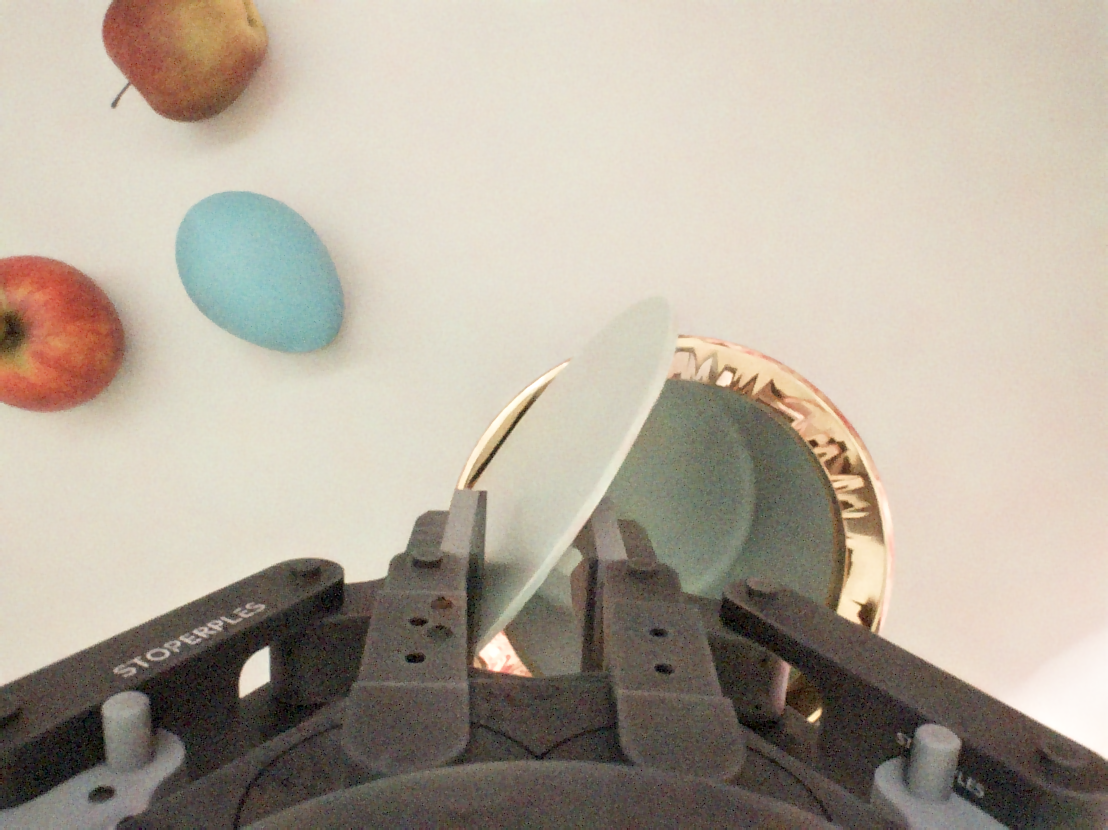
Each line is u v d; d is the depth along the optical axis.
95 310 0.361
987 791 0.096
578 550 0.159
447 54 0.395
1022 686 0.417
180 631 0.112
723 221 0.401
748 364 0.260
